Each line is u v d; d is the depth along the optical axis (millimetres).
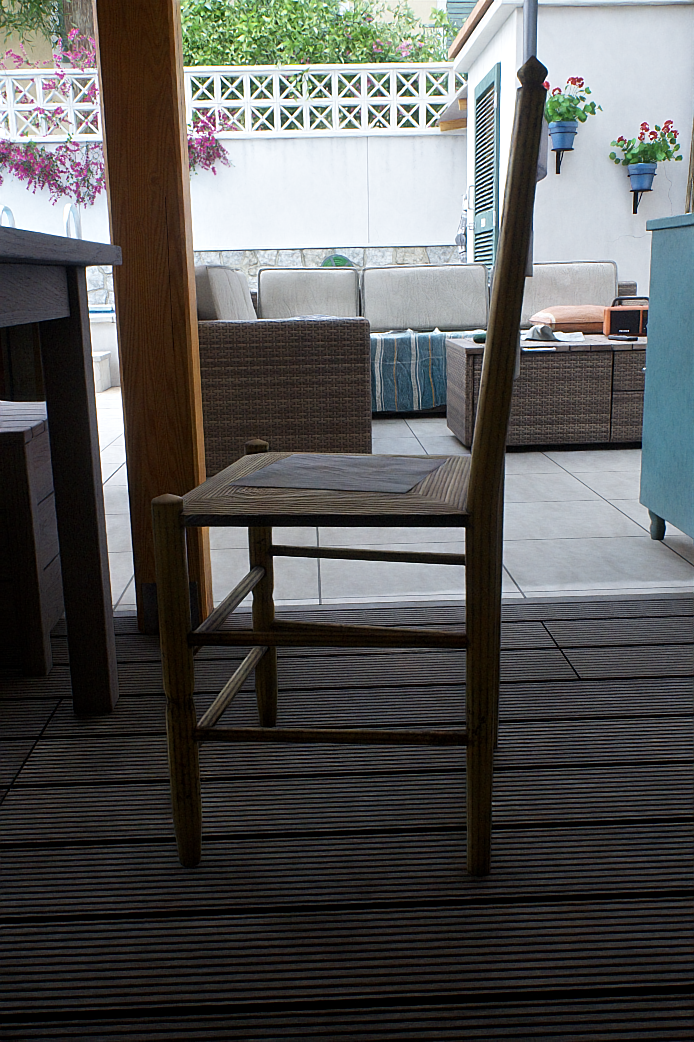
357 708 1663
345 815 1332
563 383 3922
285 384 3403
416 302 5349
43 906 1155
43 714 1666
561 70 5936
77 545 1598
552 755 1485
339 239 10594
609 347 3890
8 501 1750
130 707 1688
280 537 2771
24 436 1728
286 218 10527
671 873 1190
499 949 1061
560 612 2109
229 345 3367
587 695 1696
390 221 10569
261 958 1056
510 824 1303
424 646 1136
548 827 1303
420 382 4935
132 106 1801
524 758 1478
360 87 10661
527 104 986
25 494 1749
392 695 1713
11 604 1800
